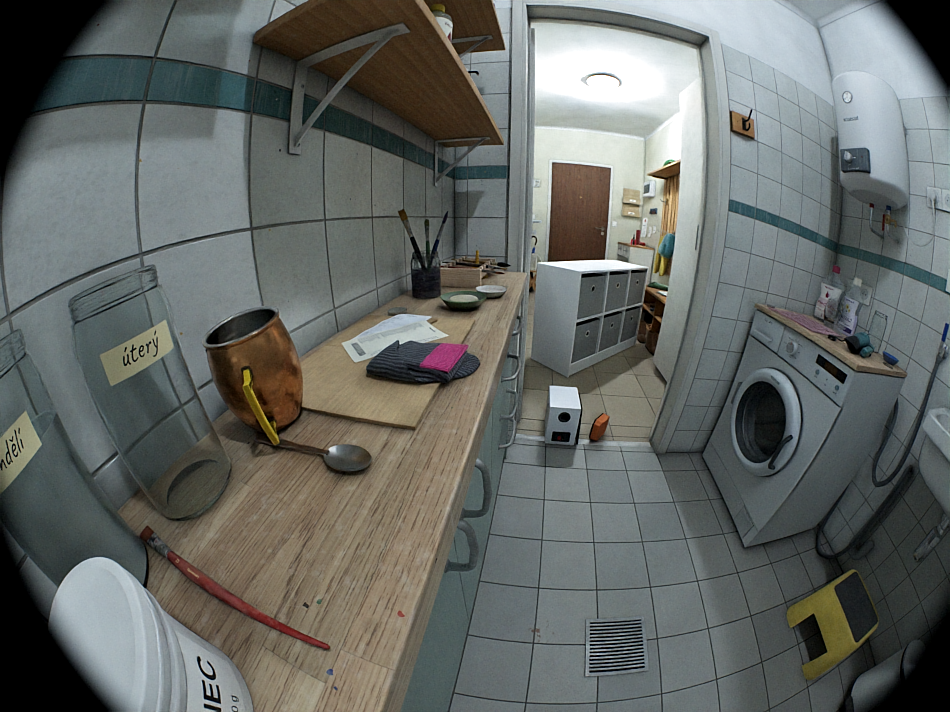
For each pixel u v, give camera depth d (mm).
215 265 220
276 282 320
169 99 88
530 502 1133
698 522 943
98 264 81
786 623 398
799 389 670
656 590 716
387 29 202
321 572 124
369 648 90
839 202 651
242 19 102
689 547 846
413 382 320
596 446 1441
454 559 380
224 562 106
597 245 4232
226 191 208
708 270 974
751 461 844
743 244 899
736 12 398
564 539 962
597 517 1045
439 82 379
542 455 1392
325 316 436
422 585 129
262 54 162
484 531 739
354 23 177
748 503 827
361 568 133
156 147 103
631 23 629
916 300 296
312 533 147
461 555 432
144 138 85
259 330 189
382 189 545
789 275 888
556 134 3641
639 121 2808
